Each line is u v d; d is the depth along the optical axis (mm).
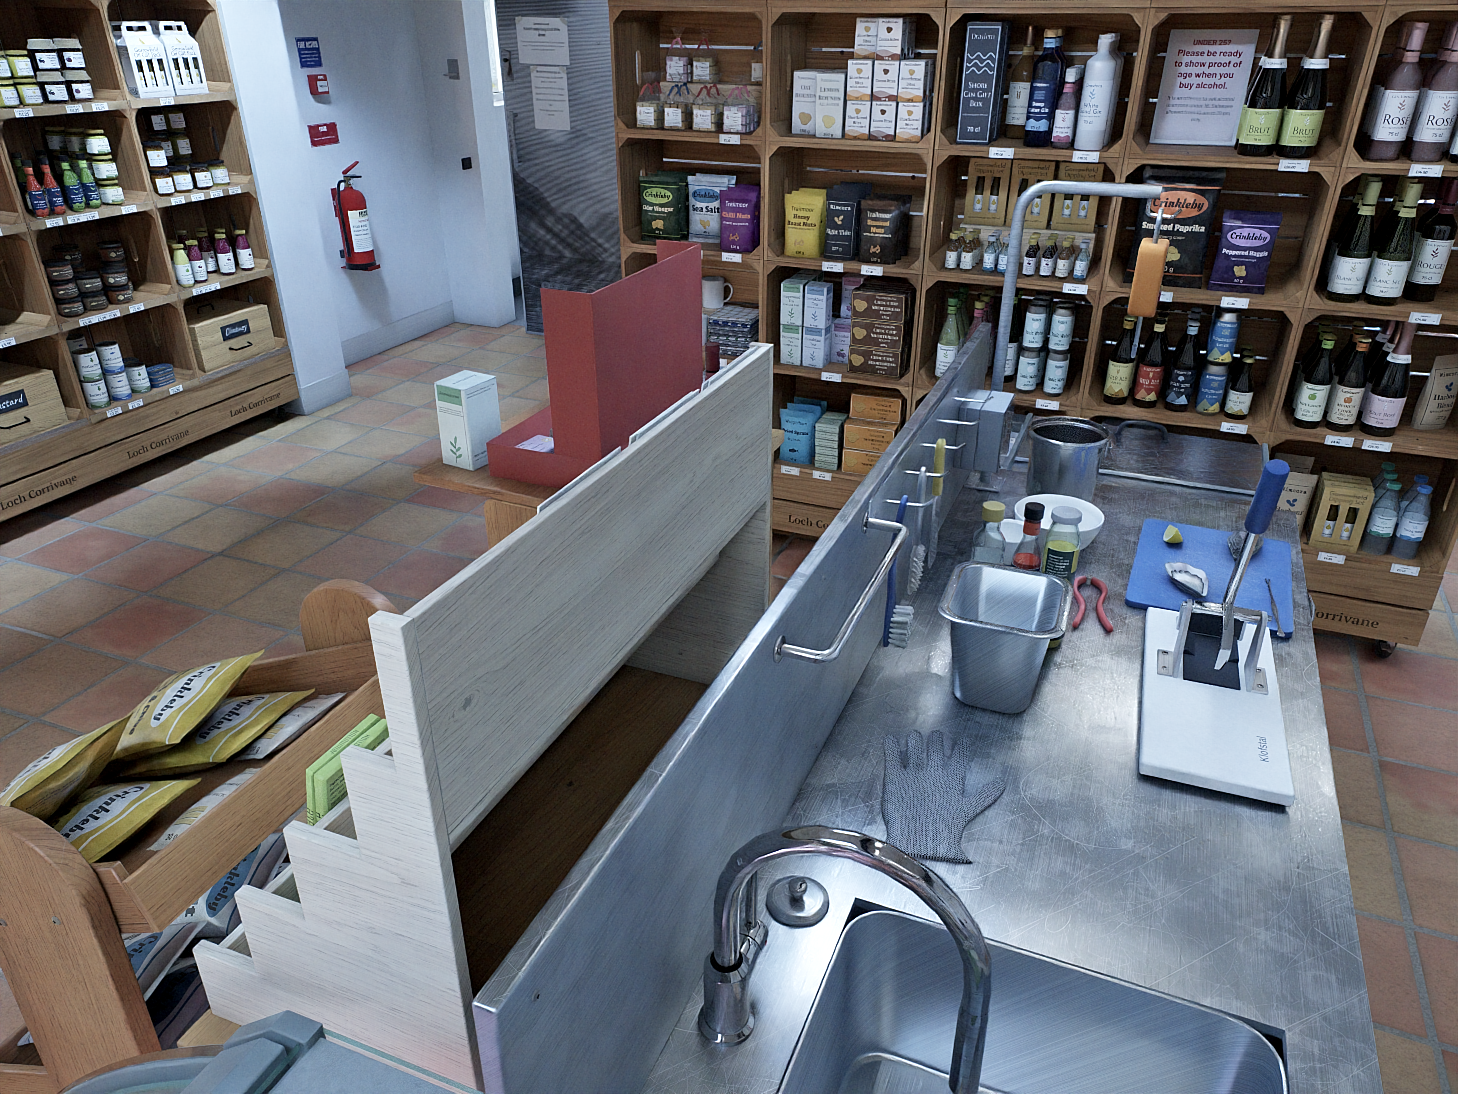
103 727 1076
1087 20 2979
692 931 981
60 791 1036
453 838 682
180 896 919
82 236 4158
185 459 4487
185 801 1138
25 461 3775
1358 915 2290
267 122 4480
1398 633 3064
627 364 1539
